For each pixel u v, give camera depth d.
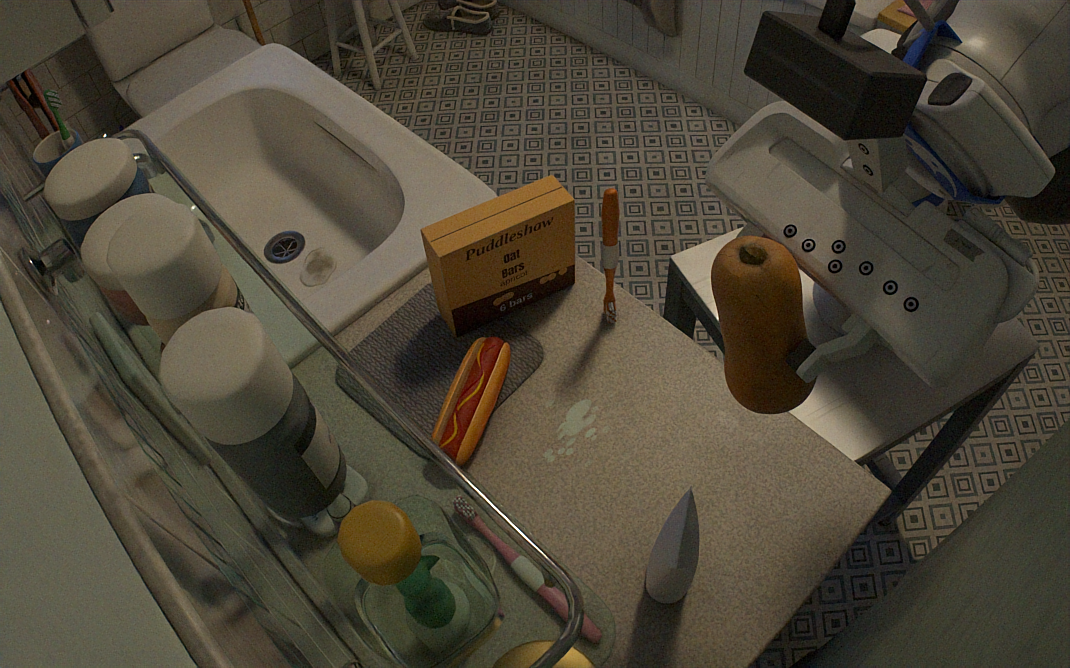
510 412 0.764
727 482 0.705
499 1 2.726
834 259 0.400
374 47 2.365
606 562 0.668
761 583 0.645
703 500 0.696
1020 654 0.159
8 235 0.420
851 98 0.284
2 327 0.290
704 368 0.780
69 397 0.286
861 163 0.379
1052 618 0.155
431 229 0.731
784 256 0.378
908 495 1.348
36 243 0.543
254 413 0.258
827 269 0.401
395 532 0.223
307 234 1.113
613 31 2.383
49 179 0.408
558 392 0.774
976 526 0.356
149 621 0.211
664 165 2.149
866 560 1.452
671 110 2.294
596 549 0.675
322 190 1.160
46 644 0.134
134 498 0.283
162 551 0.263
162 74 1.833
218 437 0.260
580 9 2.429
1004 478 1.524
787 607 0.630
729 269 0.381
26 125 1.929
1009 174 0.329
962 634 0.226
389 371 0.796
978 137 0.325
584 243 1.992
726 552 0.665
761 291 0.373
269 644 0.315
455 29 2.617
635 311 0.828
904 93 0.293
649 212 2.044
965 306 0.351
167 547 0.276
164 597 0.232
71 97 1.992
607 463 0.725
